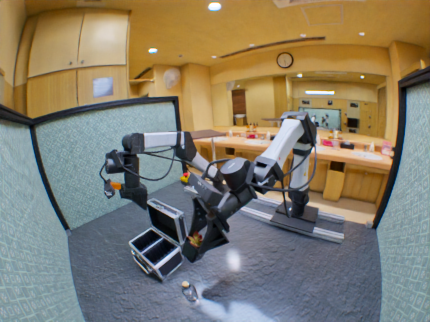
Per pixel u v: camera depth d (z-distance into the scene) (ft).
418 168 0.711
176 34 5.151
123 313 0.831
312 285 1.100
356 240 1.459
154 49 6.344
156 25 4.070
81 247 1.542
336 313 0.712
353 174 5.621
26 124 0.939
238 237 1.969
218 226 1.026
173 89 9.938
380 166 4.222
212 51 7.753
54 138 1.555
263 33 5.529
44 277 0.464
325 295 0.941
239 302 1.080
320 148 6.878
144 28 4.039
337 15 2.885
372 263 1.034
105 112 2.267
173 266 1.456
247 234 2.009
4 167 0.403
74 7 1.324
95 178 2.290
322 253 1.458
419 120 0.671
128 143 1.414
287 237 1.847
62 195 1.750
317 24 3.926
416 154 0.761
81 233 1.836
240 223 2.251
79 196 2.034
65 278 0.820
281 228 2.035
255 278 1.332
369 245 1.292
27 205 0.712
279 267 1.420
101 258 1.456
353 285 0.909
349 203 5.698
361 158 4.782
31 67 1.179
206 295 1.171
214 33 5.525
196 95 10.407
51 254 0.820
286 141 1.394
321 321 0.699
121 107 2.505
